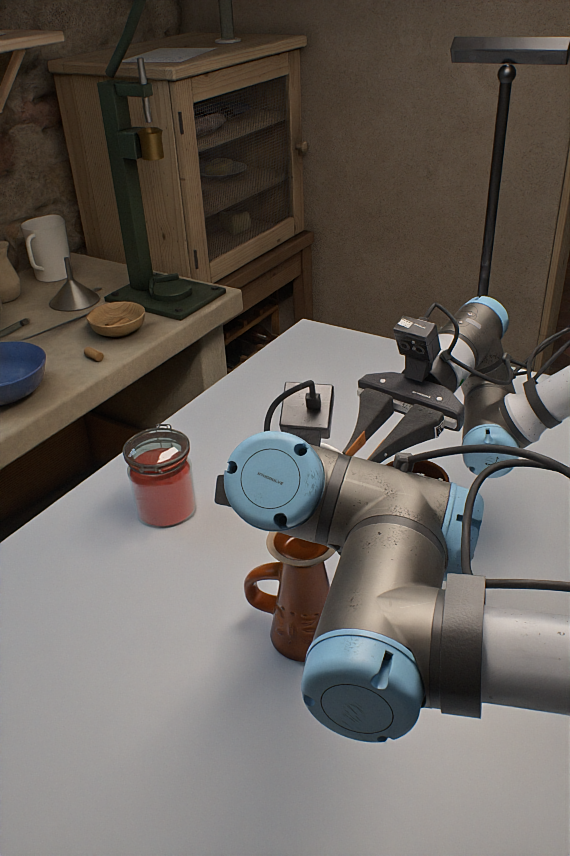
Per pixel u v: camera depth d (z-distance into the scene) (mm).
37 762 779
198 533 1065
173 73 1723
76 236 2219
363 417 833
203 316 1778
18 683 863
